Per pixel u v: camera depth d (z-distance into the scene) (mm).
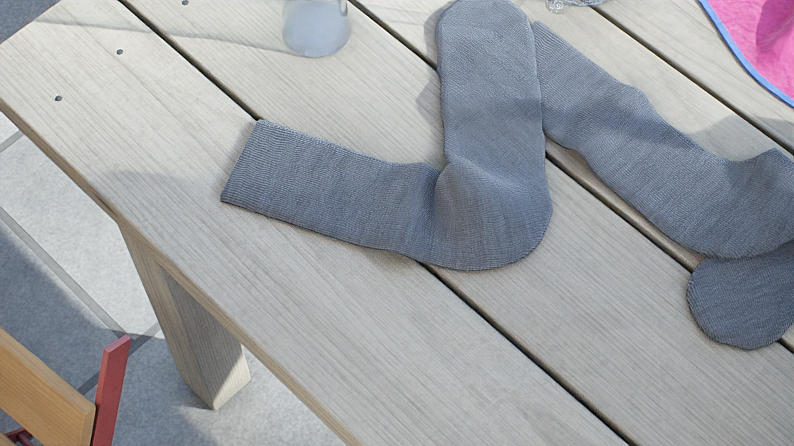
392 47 1217
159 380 1867
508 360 1066
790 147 1159
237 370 1806
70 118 1187
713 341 1070
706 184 1132
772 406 1042
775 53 1195
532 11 1234
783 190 1105
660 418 1040
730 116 1173
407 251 1099
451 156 1141
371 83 1198
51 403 991
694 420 1038
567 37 1218
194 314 1598
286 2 1245
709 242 1100
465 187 1097
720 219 1111
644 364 1062
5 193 2020
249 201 1133
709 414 1040
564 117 1167
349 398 1053
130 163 1163
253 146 1160
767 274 1087
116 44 1225
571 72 1191
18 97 1199
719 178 1135
